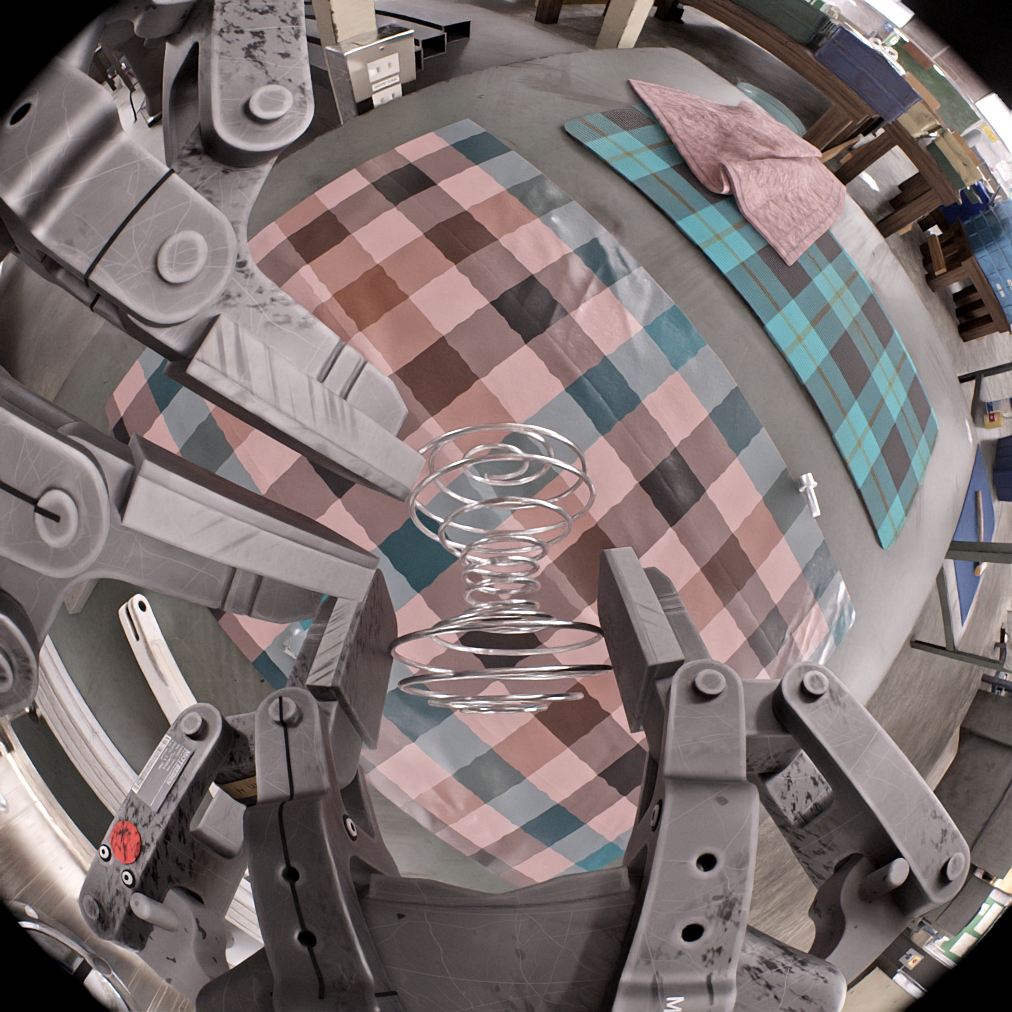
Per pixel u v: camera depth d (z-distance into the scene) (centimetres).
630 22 27.4
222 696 24.8
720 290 29.1
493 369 27.1
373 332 26.2
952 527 33.1
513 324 27.2
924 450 31.8
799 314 29.6
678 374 28.3
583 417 27.5
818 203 30.9
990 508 83.1
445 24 32.3
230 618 25.0
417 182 26.6
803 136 76.8
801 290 29.8
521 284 27.3
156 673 22.1
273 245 25.3
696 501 28.3
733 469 28.7
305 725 5.4
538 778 26.9
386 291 26.4
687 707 5.3
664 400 28.1
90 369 23.4
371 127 26.3
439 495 26.5
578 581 27.2
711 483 28.5
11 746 12.3
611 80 29.0
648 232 28.5
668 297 28.4
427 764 26.2
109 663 23.4
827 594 29.7
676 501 28.0
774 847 98.0
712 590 28.4
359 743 6.9
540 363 27.3
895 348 31.5
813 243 30.4
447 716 26.4
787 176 28.0
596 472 27.5
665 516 28.0
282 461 25.6
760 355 29.3
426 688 26.3
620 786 27.6
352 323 25.9
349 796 6.0
